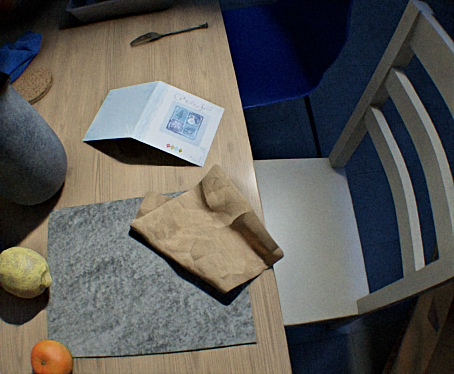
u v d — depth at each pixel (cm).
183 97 60.3
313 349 112.2
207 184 53.3
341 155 83.8
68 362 42.2
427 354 78.3
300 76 101.5
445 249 45.3
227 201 51.3
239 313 47.5
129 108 59.3
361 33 176.2
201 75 66.2
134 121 56.6
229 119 61.4
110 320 47.5
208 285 49.3
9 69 68.5
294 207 85.0
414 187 135.9
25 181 46.4
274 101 96.2
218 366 44.8
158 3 73.8
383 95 63.8
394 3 191.3
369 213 132.0
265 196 86.4
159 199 54.4
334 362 109.9
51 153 48.8
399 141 145.4
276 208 85.0
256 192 55.3
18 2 80.5
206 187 53.4
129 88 62.8
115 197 55.9
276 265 79.2
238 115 61.7
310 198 85.8
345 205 84.7
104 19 76.4
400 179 59.6
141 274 50.3
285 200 85.8
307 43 103.9
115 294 49.1
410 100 53.3
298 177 88.3
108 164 58.6
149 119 56.9
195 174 57.1
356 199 134.7
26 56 69.5
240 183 56.1
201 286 49.3
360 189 136.4
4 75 37.1
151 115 57.3
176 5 76.9
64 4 81.8
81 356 45.2
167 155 58.8
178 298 48.7
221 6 188.4
